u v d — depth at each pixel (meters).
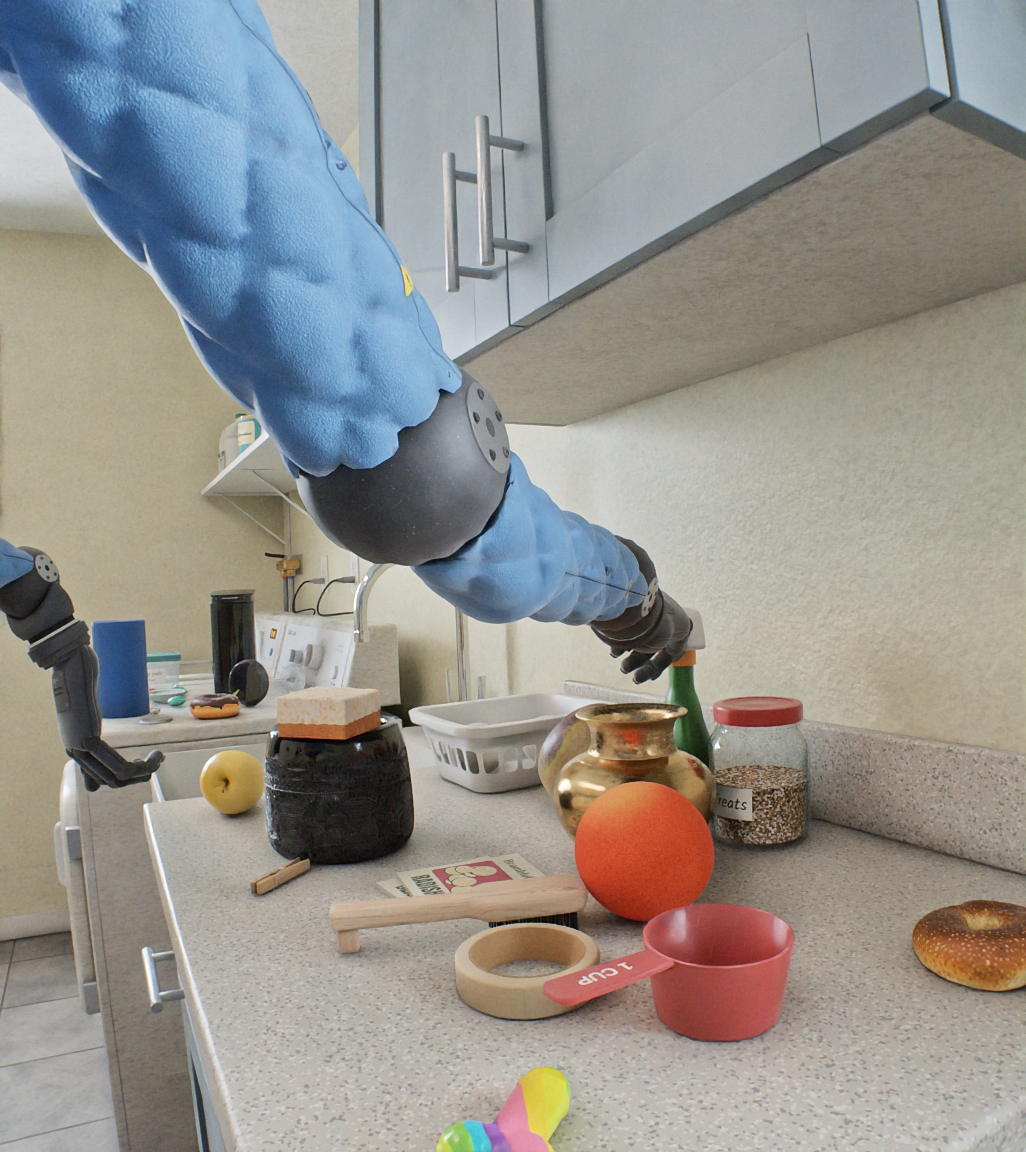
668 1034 0.447
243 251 0.264
